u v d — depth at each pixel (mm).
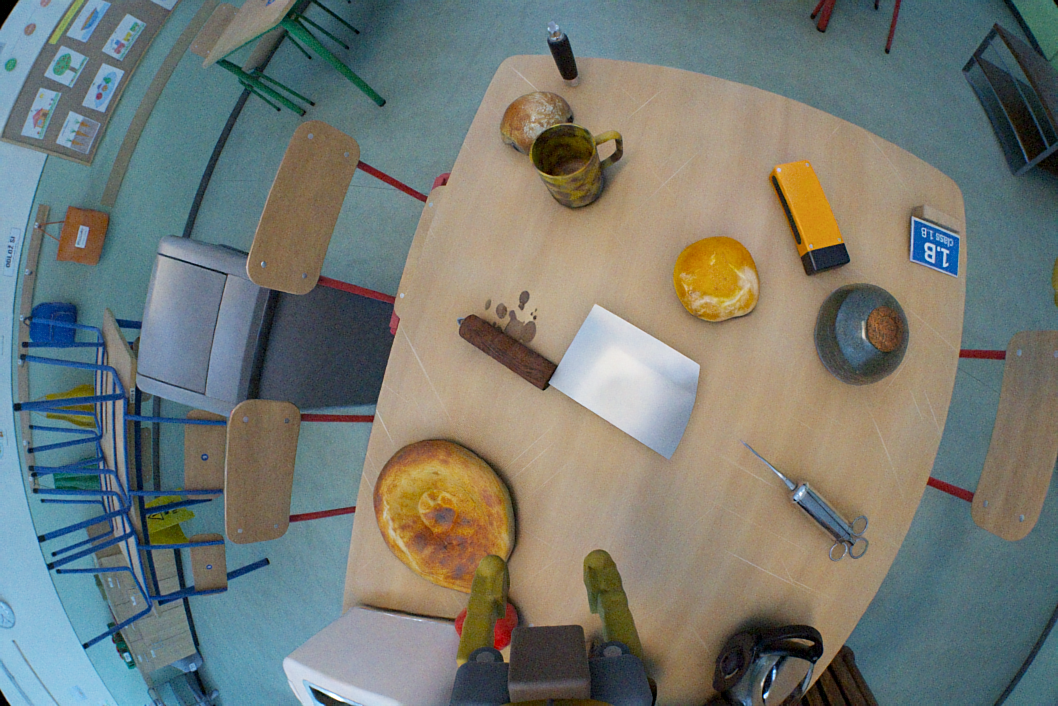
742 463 396
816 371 373
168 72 1175
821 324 355
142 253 1612
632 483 432
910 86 729
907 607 703
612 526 436
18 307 683
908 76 725
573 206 455
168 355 547
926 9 581
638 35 1075
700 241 386
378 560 537
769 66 931
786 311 387
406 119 1347
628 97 449
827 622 337
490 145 506
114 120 984
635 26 1078
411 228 1297
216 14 921
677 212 428
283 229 575
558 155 440
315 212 619
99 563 1145
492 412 487
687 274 381
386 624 478
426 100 1324
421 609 512
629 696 113
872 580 322
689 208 424
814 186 350
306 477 1420
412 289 531
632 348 421
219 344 609
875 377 314
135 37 761
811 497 341
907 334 288
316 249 645
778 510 378
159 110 1279
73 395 1205
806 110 372
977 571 586
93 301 1310
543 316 472
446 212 521
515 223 489
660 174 435
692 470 413
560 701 106
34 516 761
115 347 825
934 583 673
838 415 361
